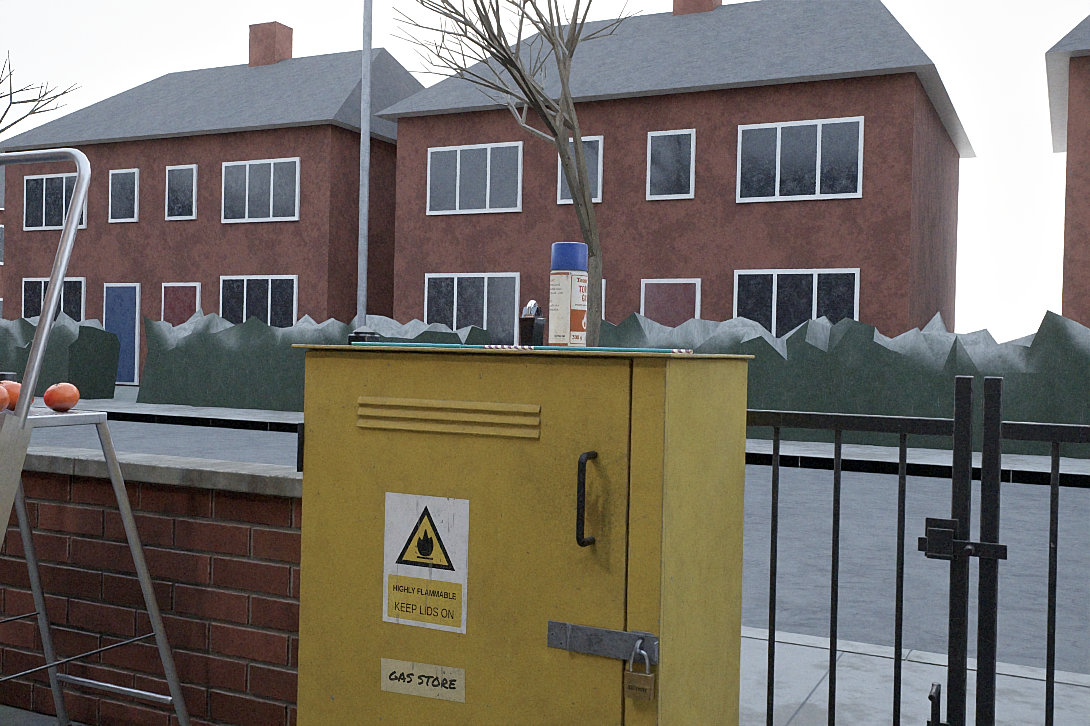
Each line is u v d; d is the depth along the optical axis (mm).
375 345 1765
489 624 1578
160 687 2473
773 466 1895
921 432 1780
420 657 1631
